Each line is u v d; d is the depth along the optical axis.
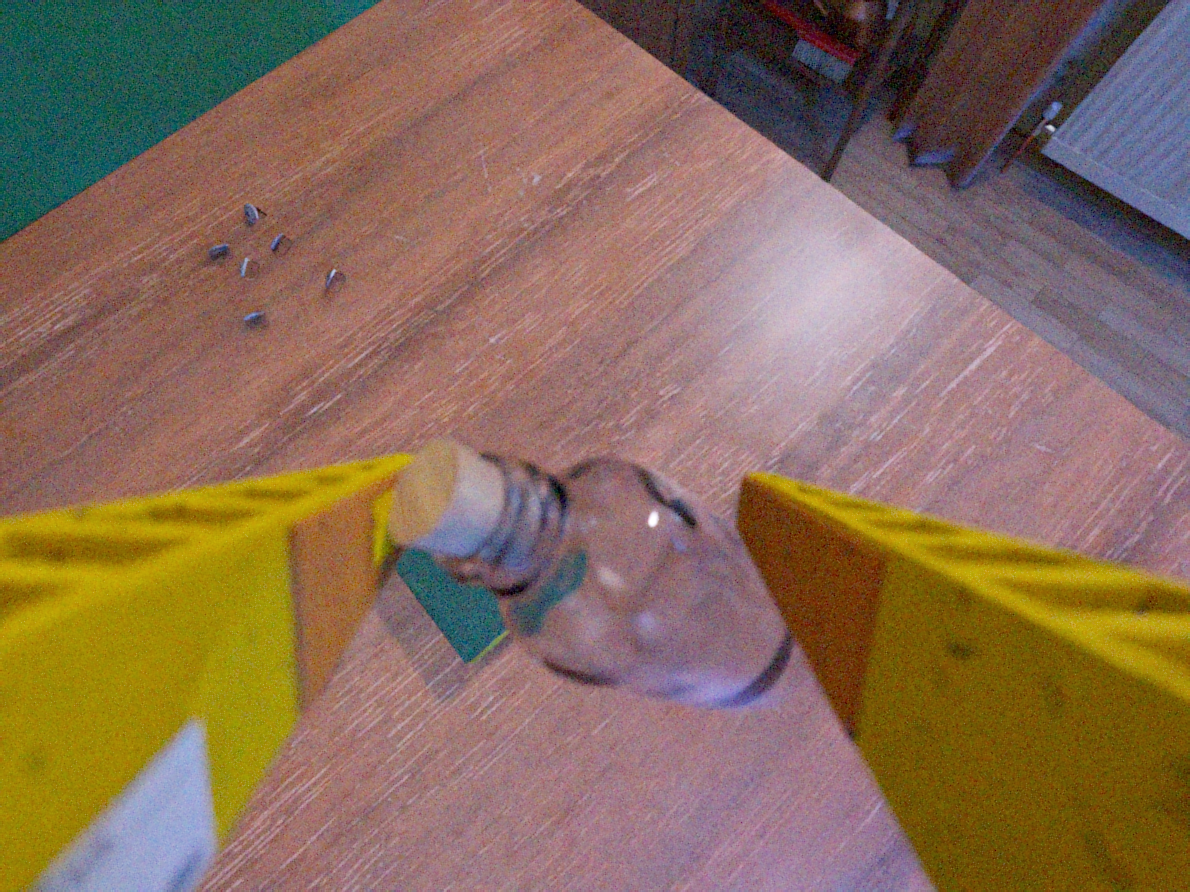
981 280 1.510
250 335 0.490
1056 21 1.207
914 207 1.591
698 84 1.765
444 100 0.565
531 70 0.573
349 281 0.503
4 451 0.465
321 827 0.372
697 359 0.465
